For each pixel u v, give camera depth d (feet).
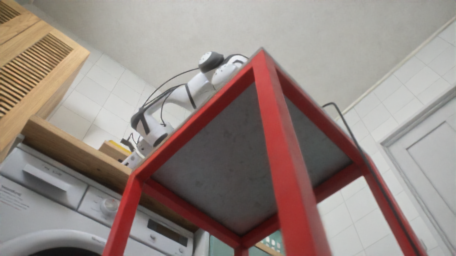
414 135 7.468
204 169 2.674
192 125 2.331
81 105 6.747
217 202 2.878
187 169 2.674
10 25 5.022
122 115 7.416
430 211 6.250
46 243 2.428
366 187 7.511
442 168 6.569
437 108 7.314
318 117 2.296
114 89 7.869
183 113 9.286
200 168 2.668
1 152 3.644
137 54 8.648
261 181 2.746
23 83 4.487
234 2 7.942
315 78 9.028
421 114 7.444
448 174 6.406
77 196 3.021
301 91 2.228
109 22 8.196
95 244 2.670
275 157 1.283
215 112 2.273
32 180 2.834
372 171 1.736
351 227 7.250
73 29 8.290
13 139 3.857
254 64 2.062
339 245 7.247
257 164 2.646
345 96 9.331
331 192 2.685
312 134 2.489
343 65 8.823
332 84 9.127
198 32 8.335
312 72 8.932
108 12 8.065
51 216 2.748
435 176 6.595
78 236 2.618
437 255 5.558
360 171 2.564
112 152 5.477
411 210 6.355
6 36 4.807
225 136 2.498
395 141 7.805
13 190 2.681
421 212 6.155
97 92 7.369
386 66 8.840
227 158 2.613
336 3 7.958
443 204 6.127
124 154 5.500
